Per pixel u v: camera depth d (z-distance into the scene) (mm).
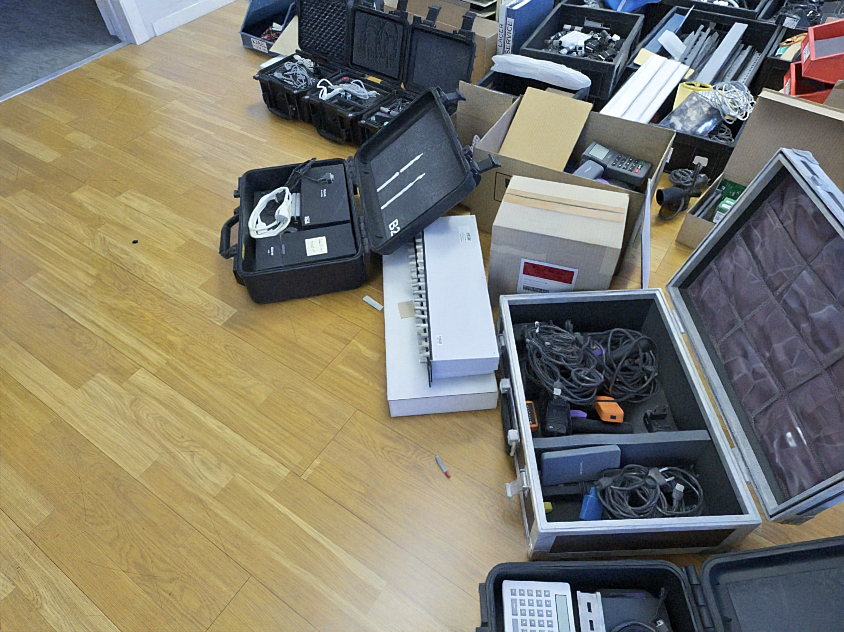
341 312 1374
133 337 1345
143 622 930
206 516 1046
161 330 1357
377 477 1085
